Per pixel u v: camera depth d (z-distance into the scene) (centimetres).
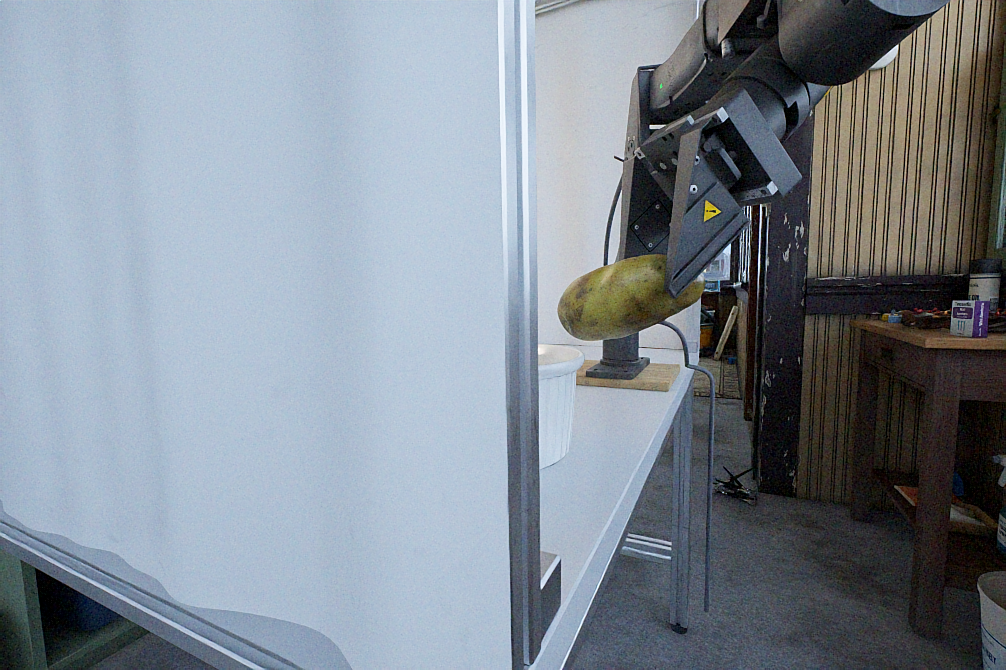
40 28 25.4
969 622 121.4
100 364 26.5
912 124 167.0
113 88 22.8
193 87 19.9
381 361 16.0
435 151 15.1
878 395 179.0
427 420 16.1
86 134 24.5
